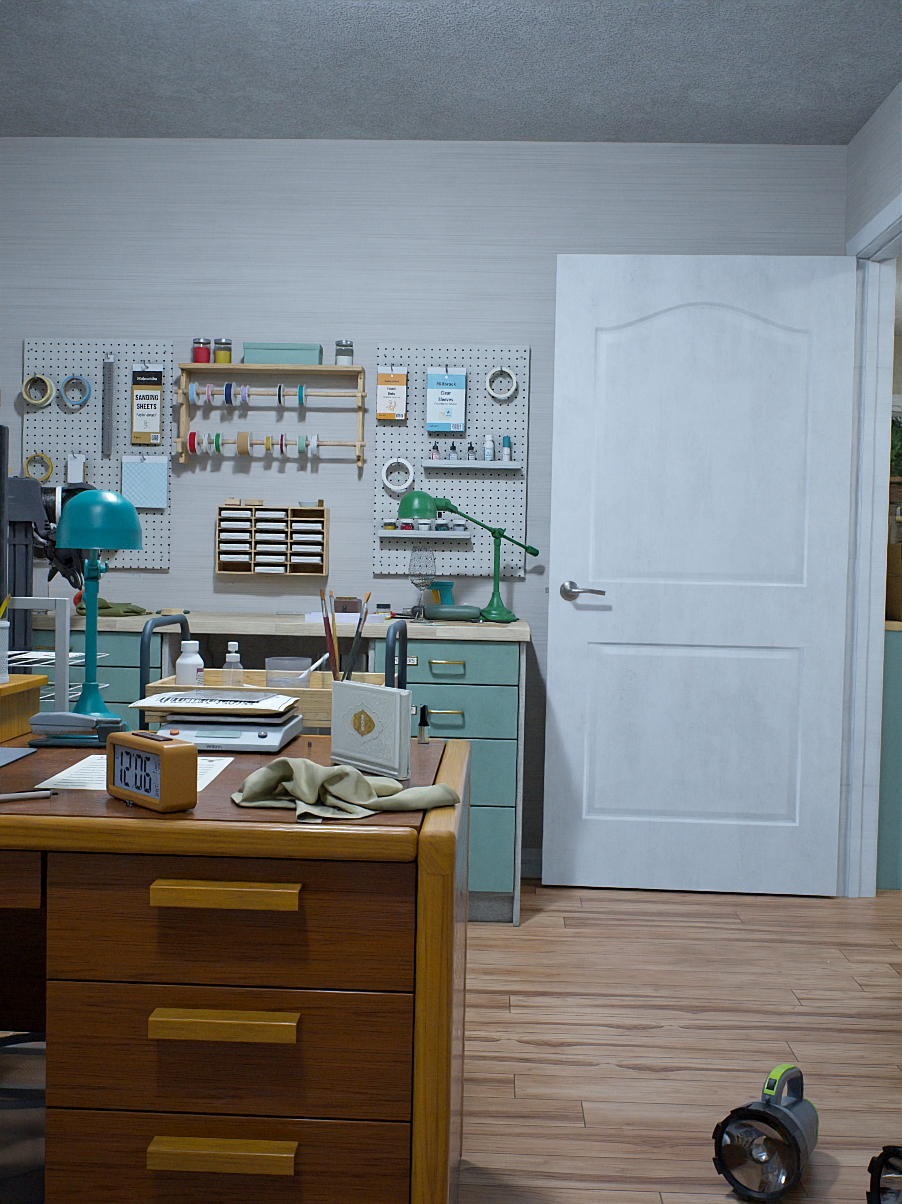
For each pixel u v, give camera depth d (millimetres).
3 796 1523
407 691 1747
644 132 3998
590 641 3998
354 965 1454
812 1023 2880
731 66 3453
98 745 1966
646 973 3211
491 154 4115
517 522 4125
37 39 3371
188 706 1994
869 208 3807
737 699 3973
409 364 4122
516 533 4126
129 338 4177
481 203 4121
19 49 3441
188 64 3524
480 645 3562
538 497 4144
